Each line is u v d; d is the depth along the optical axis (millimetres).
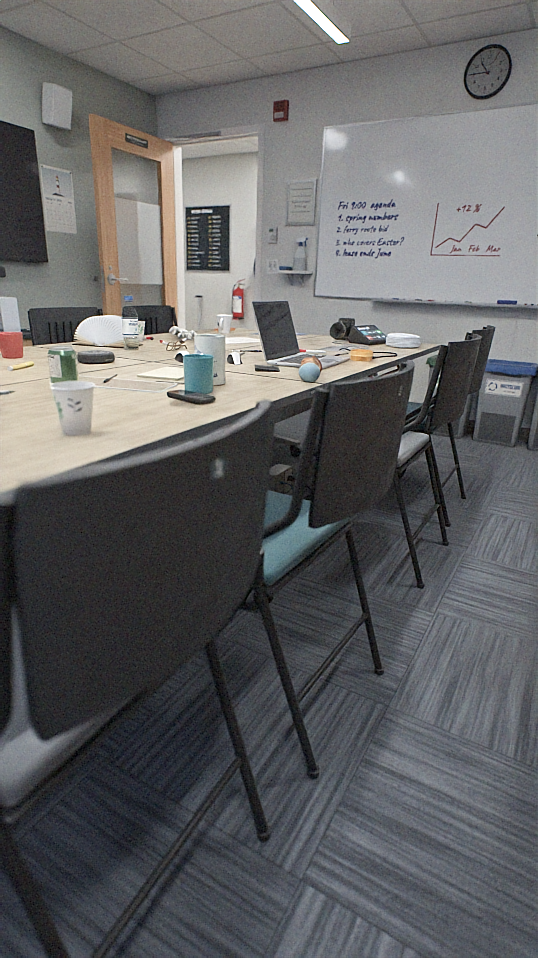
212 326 7373
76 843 1018
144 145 4281
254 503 709
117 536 482
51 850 1004
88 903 921
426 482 2964
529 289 3537
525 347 3661
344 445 938
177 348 2290
